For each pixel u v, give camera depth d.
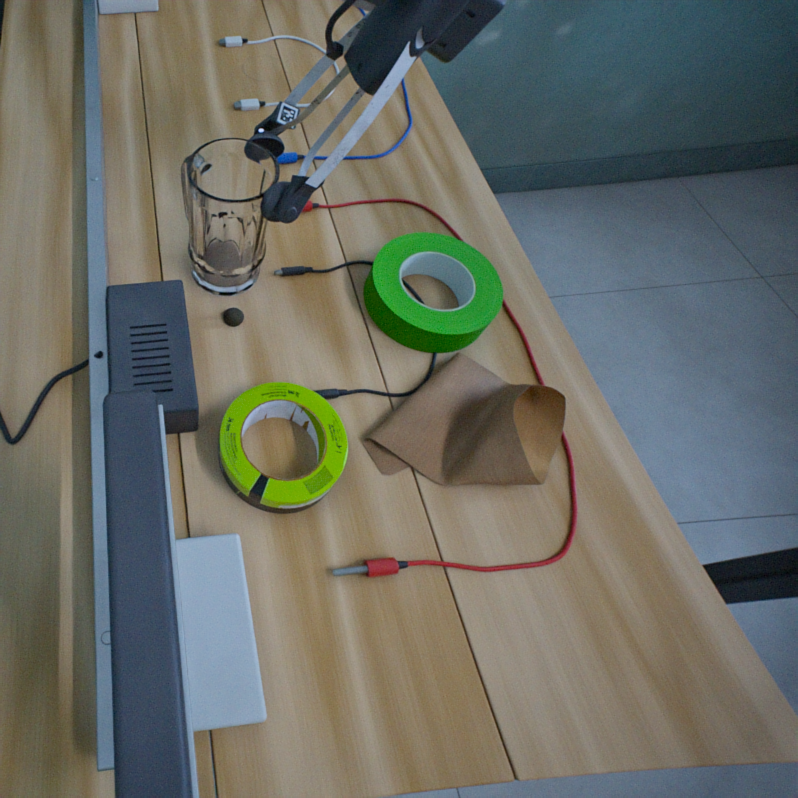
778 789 0.986
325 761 0.416
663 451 1.283
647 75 1.415
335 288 0.640
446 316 0.574
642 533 0.502
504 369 0.587
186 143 0.766
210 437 0.546
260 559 0.488
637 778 0.985
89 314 0.572
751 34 1.362
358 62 0.439
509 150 1.567
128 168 0.740
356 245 0.673
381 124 0.788
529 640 0.458
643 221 1.645
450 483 0.514
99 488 0.479
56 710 0.431
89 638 0.456
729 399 1.352
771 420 1.325
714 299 1.502
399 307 0.579
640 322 1.464
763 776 0.994
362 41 0.435
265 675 0.443
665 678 0.447
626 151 1.626
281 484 0.484
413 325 0.569
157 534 0.226
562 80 1.393
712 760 0.422
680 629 0.464
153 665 0.202
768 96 1.526
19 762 0.415
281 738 0.423
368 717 0.430
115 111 0.801
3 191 0.717
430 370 0.581
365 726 0.427
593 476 0.528
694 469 1.263
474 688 0.440
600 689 0.442
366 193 0.718
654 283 1.529
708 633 0.463
